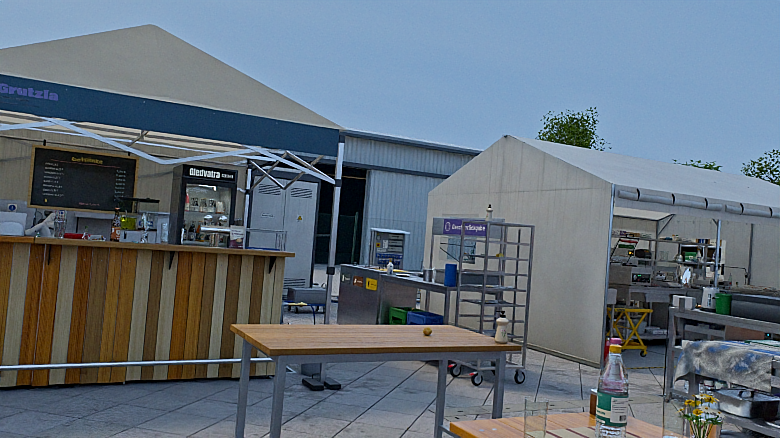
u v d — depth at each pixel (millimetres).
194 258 5327
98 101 4662
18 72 4495
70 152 7148
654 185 8224
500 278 6853
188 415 4455
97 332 4998
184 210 7008
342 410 4854
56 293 4866
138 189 7590
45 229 5873
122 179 7395
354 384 5715
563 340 7965
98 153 7270
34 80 4478
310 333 3319
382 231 13264
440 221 7958
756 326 5334
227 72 5814
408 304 8090
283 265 5686
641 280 9215
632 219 13475
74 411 4378
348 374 6102
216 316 5417
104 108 4681
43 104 4504
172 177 7755
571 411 5375
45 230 5873
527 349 8444
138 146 7574
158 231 11688
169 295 5241
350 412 4816
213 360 5286
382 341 3239
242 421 3376
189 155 7844
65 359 4901
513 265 8923
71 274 4911
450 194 10492
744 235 12121
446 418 4856
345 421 4575
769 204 9066
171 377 5258
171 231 7308
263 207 11780
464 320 9854
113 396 4799
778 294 10786
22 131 7034
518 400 5606
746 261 12048
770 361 3356
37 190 7006
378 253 13401
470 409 5170
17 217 4686
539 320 8373
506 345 3426
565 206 8117
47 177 7048
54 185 7080
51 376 4861
